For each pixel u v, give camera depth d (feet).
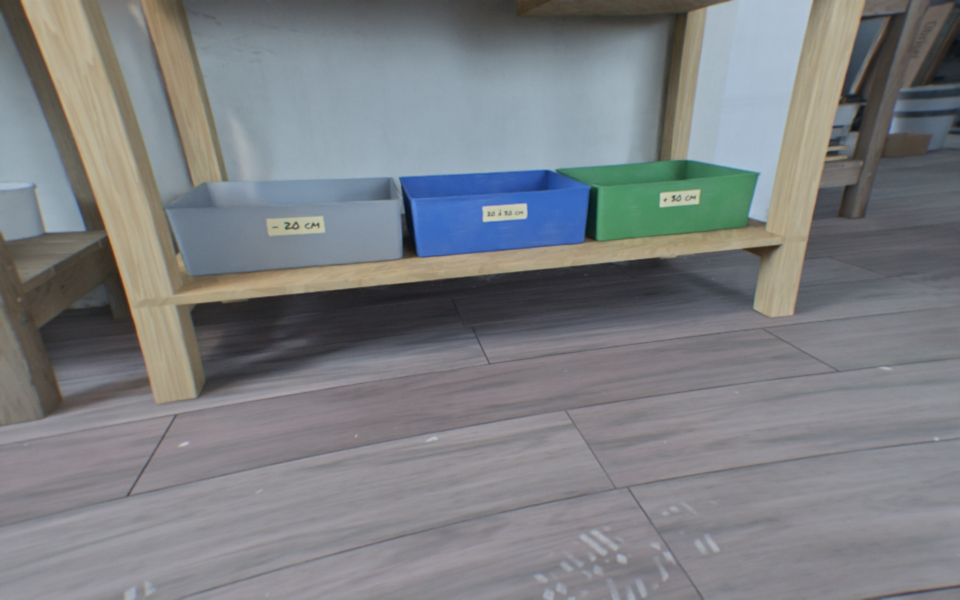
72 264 3.736
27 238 4.113
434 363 3.744
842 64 3.837
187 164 4.680
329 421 3.138
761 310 4.490
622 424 3.056
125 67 4.398
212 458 2.889
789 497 2.570
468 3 4.822
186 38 4.235
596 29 5.173
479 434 2.980
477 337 4.118
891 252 5.947
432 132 5.073
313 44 4.626
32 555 2.424
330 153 4.910
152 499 2.650
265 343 4.105
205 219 3.392
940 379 3.563
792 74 5.847
